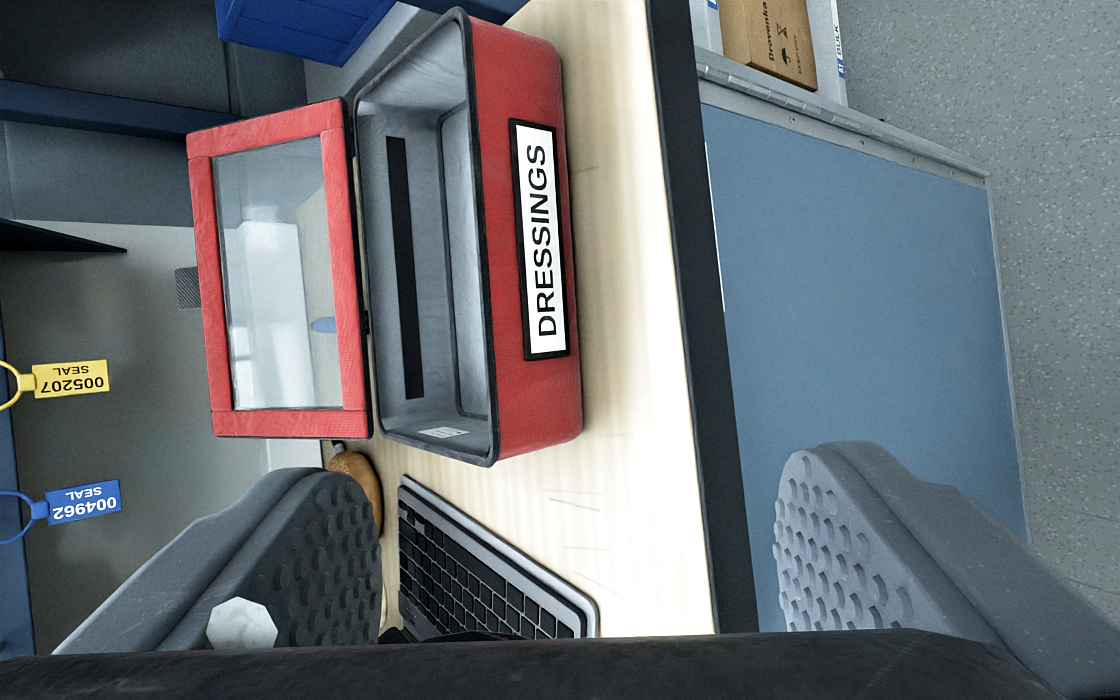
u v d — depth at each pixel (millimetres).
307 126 390
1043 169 827
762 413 391
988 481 689
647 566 304
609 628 331
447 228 419
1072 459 828
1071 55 795
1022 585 52
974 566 54
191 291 439
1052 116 815
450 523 447
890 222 558
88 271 608
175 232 660
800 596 86
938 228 644
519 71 295
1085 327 806
